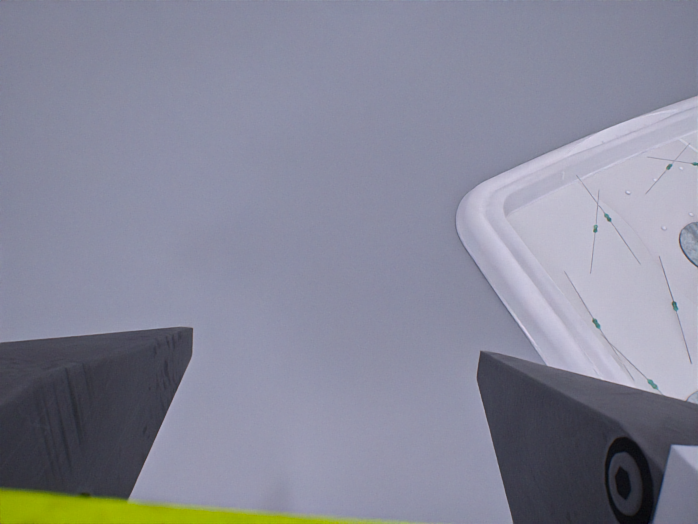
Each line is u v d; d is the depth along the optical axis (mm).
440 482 232
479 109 369
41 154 324
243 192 316
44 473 54
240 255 291
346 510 224
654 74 404
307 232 303
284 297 279
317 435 240
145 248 290
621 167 343
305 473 231
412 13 429
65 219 298
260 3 425
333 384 254
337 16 421
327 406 248
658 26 441
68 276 278
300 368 257
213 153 332
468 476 234
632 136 339
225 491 225
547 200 322
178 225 300
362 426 244
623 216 320
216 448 235
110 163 323
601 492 55
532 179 313
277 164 330
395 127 354
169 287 278
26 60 371
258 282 283
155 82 366
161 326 265
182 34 397
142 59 379
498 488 232
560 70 399
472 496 230
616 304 284
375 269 291
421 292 285
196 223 302
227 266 287
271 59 387
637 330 275
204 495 224
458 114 365
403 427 244
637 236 310
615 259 300
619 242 307
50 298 270
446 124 359
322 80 377
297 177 325
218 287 280
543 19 436
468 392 256
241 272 285
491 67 396
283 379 254
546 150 351
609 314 280
